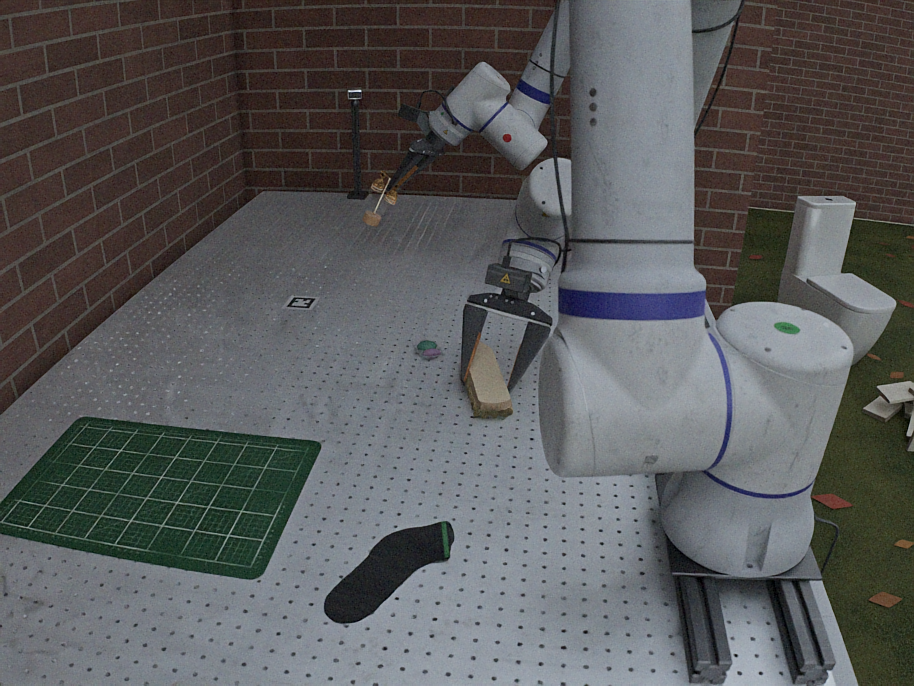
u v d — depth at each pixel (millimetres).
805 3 4373
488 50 2108
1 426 1117
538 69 1670
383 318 1506
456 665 752
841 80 4587
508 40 2087
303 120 2270
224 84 2133
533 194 1083
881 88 4565
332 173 2348
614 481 1041
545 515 981
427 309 1547
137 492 986
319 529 940
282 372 1302
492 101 1603
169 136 1828
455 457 1088
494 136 1631
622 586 860
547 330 1225
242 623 792
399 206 2202
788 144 4864
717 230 2298
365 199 2266
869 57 4476
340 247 1877
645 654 764
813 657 701
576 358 717
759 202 5097
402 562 888
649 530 947
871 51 4453
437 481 1037
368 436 1132
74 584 822
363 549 910
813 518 834
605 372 707
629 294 686
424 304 1570
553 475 1052
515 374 1224
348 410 1196
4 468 1017
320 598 833
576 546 921
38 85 1251
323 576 865
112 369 1298
